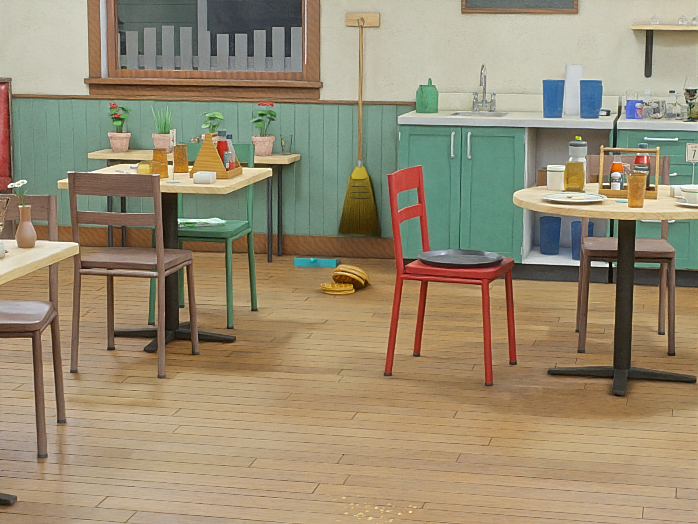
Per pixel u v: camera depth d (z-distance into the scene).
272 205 9.194
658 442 5.278
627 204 5.815
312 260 8.672
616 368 6.160
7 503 4.555
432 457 5.087
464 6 8.729
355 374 6.228
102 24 9.273
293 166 9.126
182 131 9.240
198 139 9.081
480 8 8.712
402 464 5.006
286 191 9.161
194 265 8.820
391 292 8.022
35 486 4.756
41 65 9.369
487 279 6.005
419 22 8.823
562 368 6.235
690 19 8.495
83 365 6.355
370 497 4.668
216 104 9.166
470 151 8.298
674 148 8.068
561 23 8.650
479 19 8.746
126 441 5.252
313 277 8.452
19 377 6.144
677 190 6.015
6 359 6.454
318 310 7.535
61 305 7.623
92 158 9.050
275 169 9.153
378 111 8.959
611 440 5.299
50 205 5.337
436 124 8.292
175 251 6.448
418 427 5.448
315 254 9.176
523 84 8.753
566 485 4.796
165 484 4.783
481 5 8.717
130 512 4.516
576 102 8.483
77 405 5.719
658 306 7.688
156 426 5.441
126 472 4.903
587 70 8.662
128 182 6.034
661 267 6.933
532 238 8.780
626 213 5.622
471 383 6.090
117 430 5.387
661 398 5.874
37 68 9.377
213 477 4.857
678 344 6.819
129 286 8.149
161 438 5.291
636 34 8.571
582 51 8.651
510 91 8.776
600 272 8.325
